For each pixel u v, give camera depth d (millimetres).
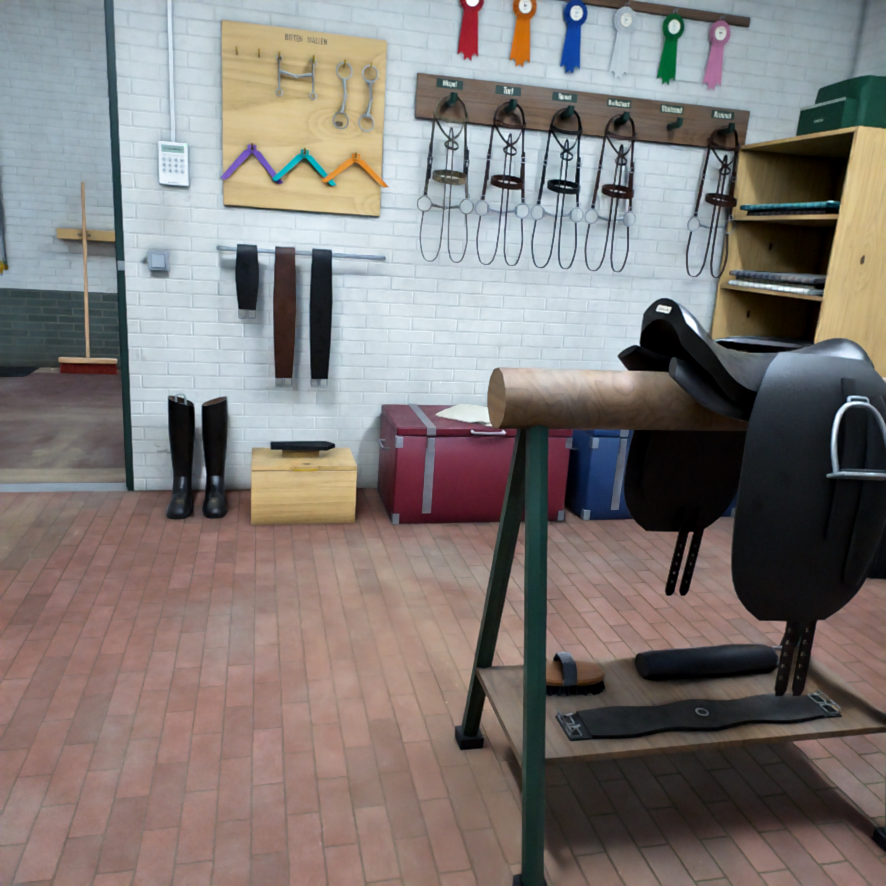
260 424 3643
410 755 1896
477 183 3570
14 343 6162
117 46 3110
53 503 3371
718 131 3729
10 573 2701
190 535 3127
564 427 1484
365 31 3296
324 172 3367
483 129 3512
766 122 3803
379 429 3780
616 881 1562
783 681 1532
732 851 1662
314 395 3664
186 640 2346
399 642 2416
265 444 3674
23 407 4959
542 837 1491
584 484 3586
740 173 3803
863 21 3766
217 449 3420
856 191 3106
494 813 1724
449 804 1742
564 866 1591
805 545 1448
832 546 1463
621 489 3599
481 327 3758
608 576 3004
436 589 2795
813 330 4071
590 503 3582
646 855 1634
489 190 3591
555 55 3496
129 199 3266
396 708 2080
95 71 5791
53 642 2288
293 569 2880
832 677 1884
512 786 1813
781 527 1429
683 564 3168
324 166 3385
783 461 1413
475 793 1782
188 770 1795
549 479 3502
